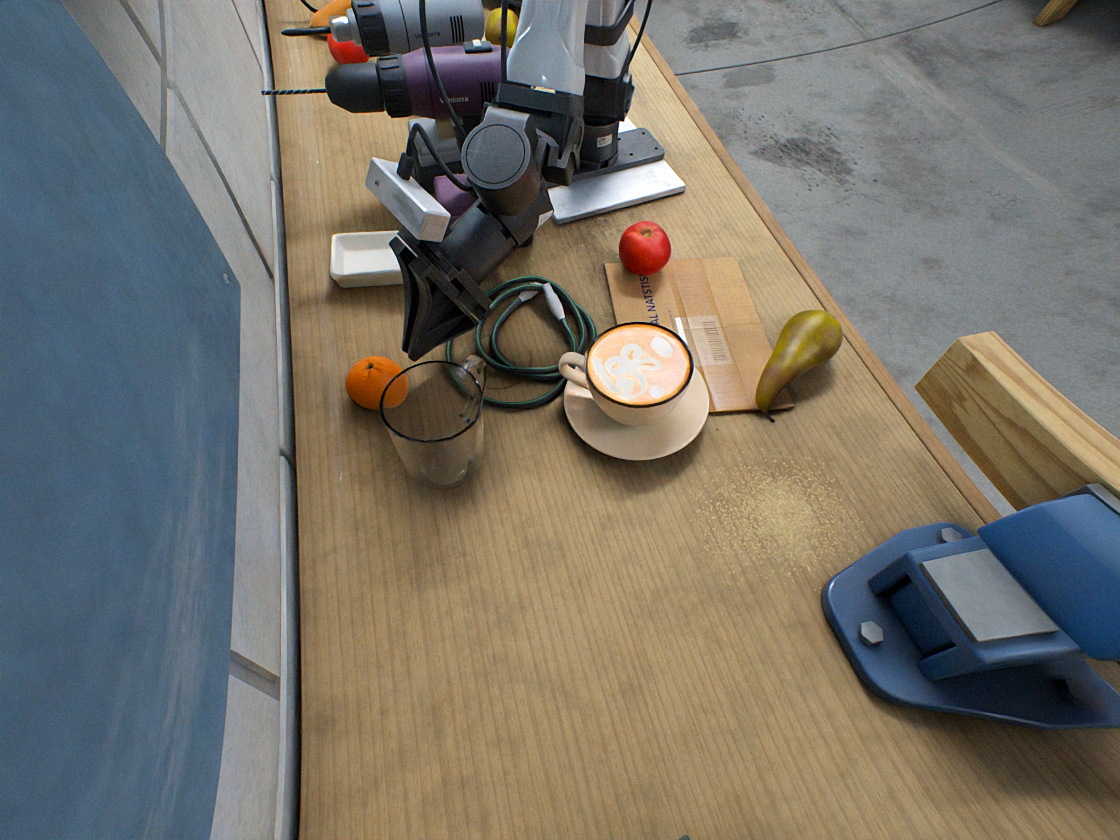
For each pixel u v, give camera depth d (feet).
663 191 2.778
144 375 1.040
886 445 2.073
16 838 0.699
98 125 1.131
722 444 2.061
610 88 2.421
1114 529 1.465
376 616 1.717
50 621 0.737
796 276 2.532
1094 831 1.538
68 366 0.853
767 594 1.775
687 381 1.861
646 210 2.760
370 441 2.040
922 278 6.744
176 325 1.210
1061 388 5.914
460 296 1.896
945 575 1.514
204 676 1.042
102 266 0.998
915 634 1.638
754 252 2.612
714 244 2.637
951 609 1.478
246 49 2.878
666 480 1.978
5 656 0.684
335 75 2.009
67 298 0.890
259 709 1.383
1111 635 1.431
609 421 2.070
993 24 9.523
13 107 0.937
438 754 1.533
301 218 2.671
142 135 1.292
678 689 1.627
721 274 2.509
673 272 2.512
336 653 1.661
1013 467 1.688
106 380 0.928
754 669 1.660
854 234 7.147
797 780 1.524
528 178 1.658
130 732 0.842
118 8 1.580
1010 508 5.203
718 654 1.679
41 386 0.796
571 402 2.094
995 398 1.690
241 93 2.531
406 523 1.875
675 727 1.577
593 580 1.785
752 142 8.162
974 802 1.532
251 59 2.928
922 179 7.718
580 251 2.599
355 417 2.093
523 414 2.115
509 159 1.621
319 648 1.668
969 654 1.457
